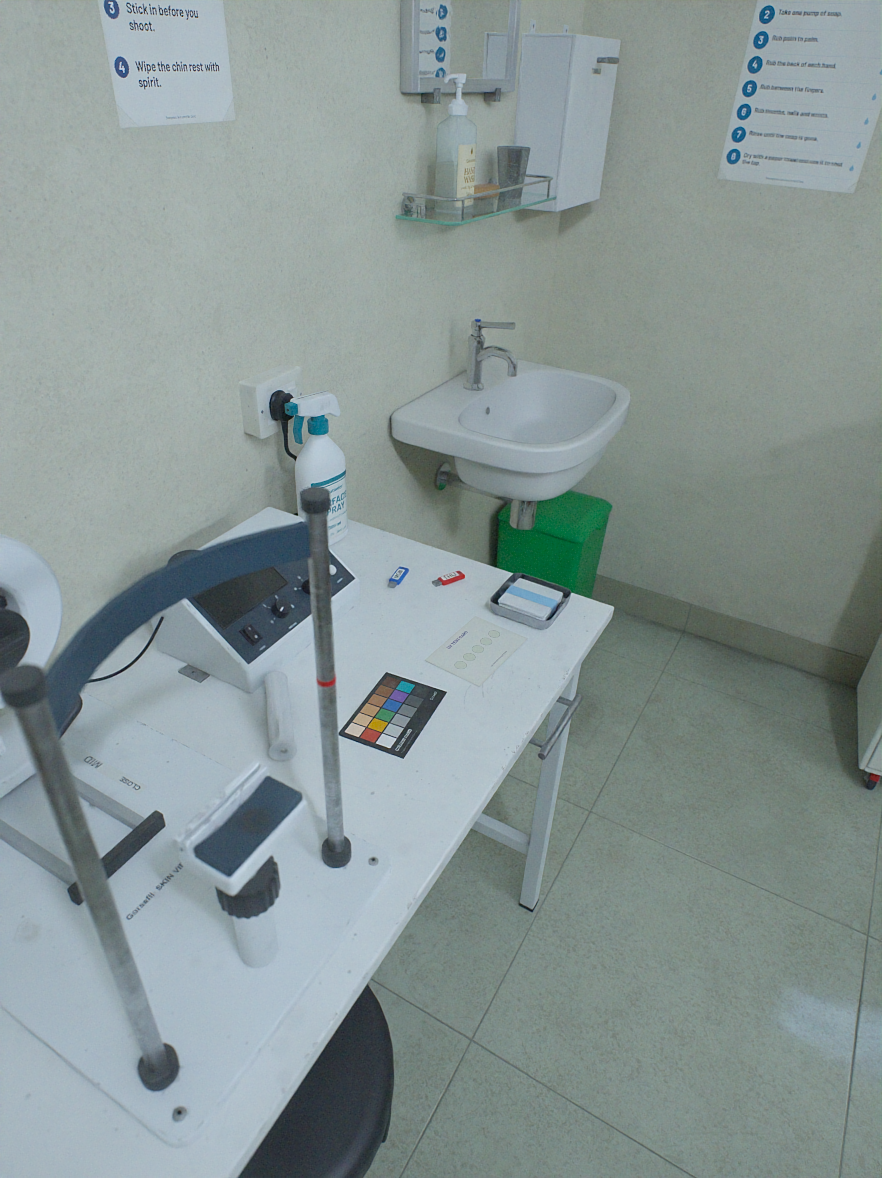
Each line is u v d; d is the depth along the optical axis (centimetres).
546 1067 134.0
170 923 71.4
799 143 168.2
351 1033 89.8
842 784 190.2
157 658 104.5
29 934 70.0
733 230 182.5
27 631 69.0
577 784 187.5
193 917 71.9
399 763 90.2
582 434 150.8
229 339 112.1
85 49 81.1
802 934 156.5
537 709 98.6
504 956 150.5
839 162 166.2
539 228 192.4
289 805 59.7
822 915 160.3
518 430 184.0
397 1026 139.0
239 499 124.9
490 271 176.6
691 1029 140.2
